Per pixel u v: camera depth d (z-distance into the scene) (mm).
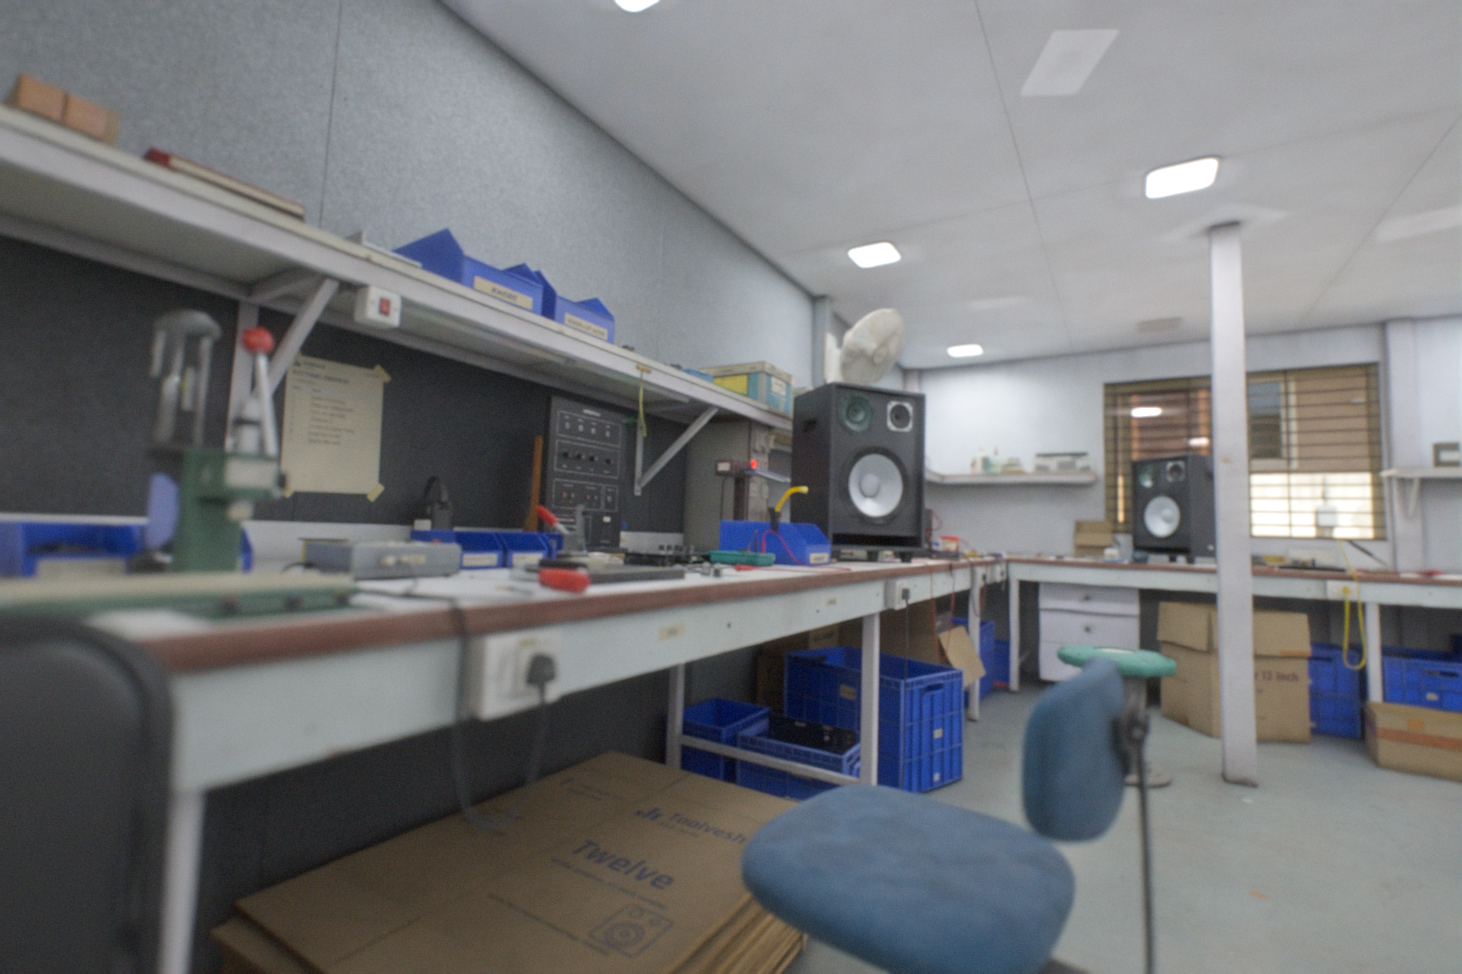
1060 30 1718
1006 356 4763
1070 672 3861
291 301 1360
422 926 1113
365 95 1524
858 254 3115
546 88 2006
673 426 2548
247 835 1301
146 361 1176
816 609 1553
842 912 791
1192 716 3261
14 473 1033
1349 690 3210
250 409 708
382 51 1560
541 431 1972
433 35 1677
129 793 396
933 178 2449
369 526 1515
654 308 2454
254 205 997
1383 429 3726
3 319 1025
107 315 1131
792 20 1719
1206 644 3155
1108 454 4492
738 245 2996
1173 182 2399
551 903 1196
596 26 1765
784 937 1355
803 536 2102
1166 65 1828
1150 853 771
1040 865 901
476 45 1789
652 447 2435
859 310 3910
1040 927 774
